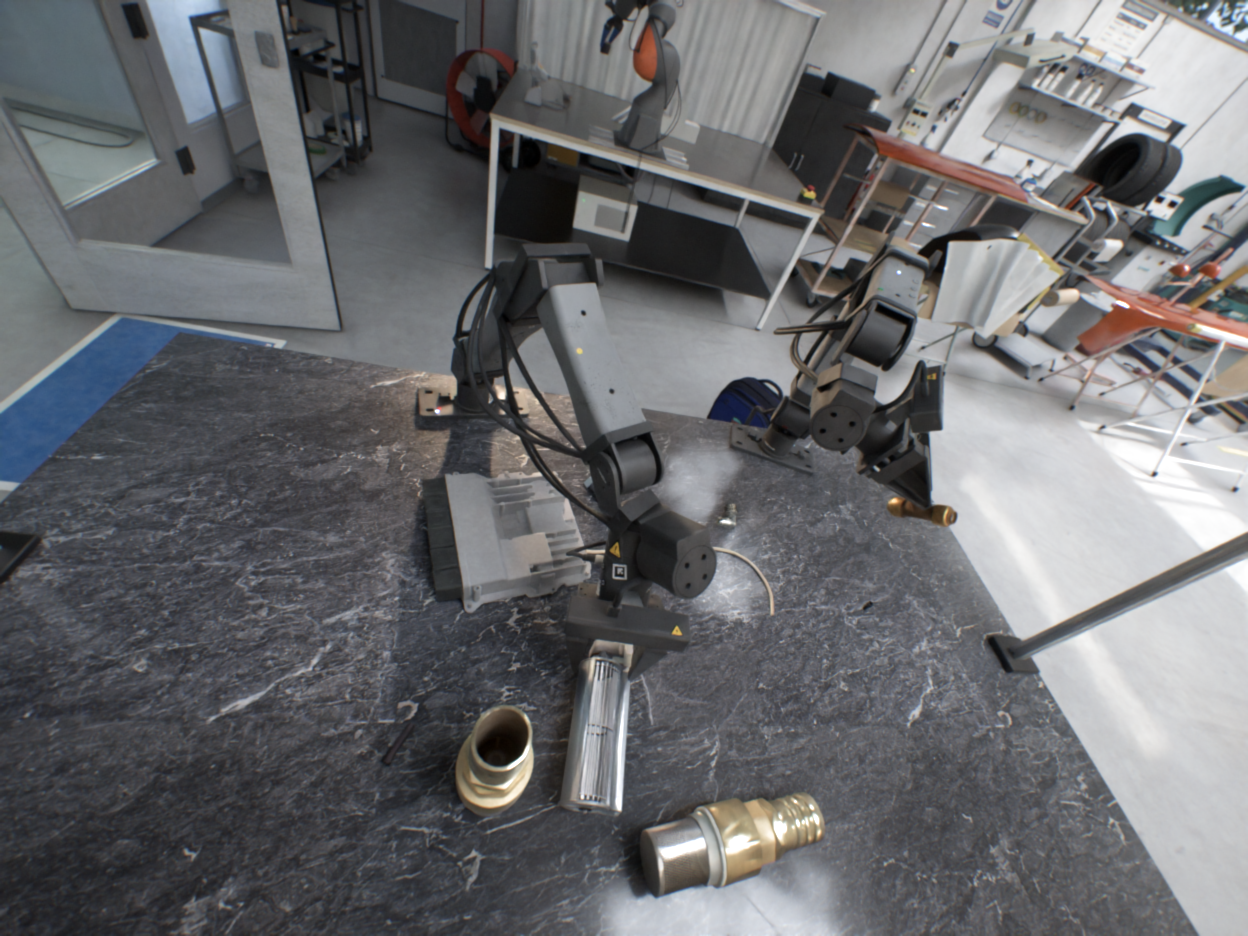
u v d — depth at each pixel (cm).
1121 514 300.3
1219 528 321.3
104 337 188.5
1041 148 530.7
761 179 292.1
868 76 477.7
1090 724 187.5
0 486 142.5
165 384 75.0
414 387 88.6
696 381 276.3
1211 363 324.1
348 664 55.9
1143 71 470.2
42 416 160.4
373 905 43.6
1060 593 235.0
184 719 48.8
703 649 68.7
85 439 65.7
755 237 473.2
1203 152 543.0
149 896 40.6
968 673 77.9
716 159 296.4
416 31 425.6
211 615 55.6
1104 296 594.1
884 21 448.0
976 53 468.5
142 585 55.8
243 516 64.3
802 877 53.5
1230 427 462.3
